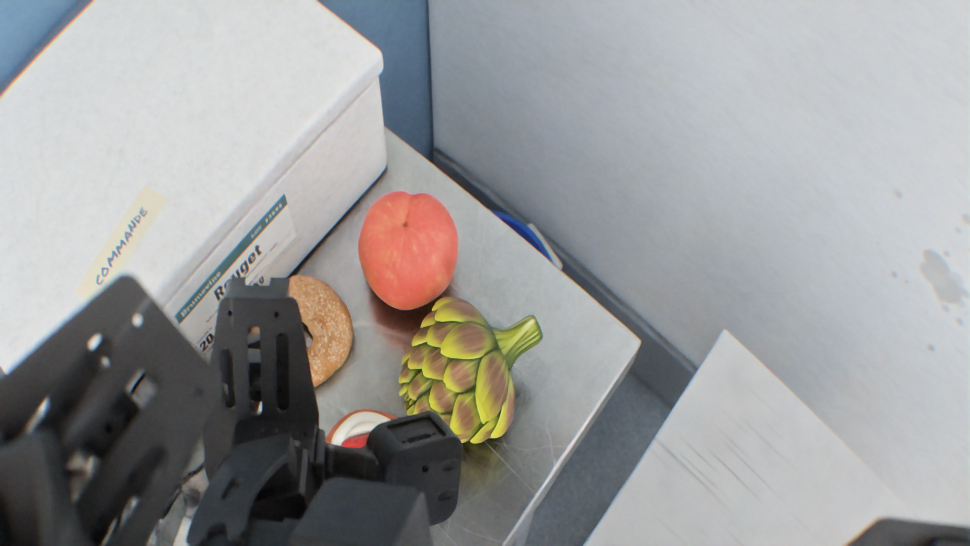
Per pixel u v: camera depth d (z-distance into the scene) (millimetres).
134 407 251
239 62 619
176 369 228
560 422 670
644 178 1172
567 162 1289
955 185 750
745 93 906
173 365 227
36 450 163
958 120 695
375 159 707
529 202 1461
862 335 1031
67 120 618
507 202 1518
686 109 1004
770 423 701
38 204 599
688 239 1194
